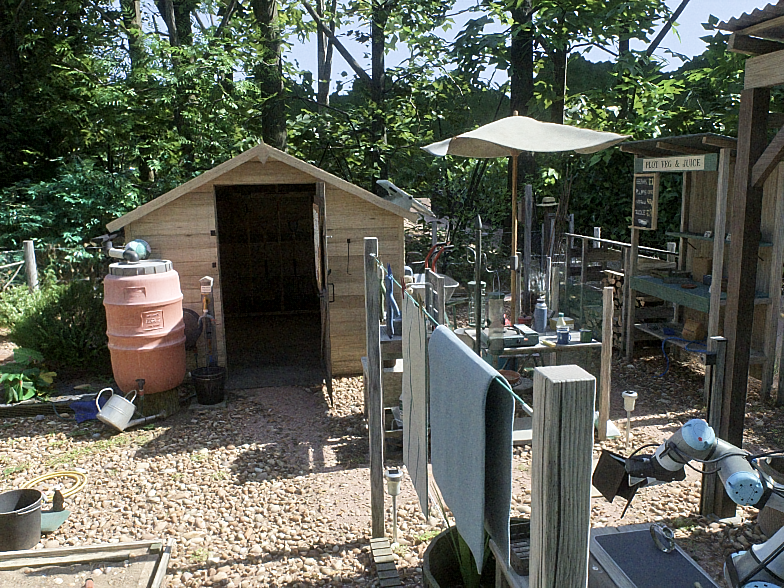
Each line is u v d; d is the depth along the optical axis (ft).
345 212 18.895
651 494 12.012
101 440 15.057
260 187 27.937
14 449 14.694
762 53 9.727
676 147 17.350
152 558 9.825
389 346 13.226
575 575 2.731
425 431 5.879
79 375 19.633
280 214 28.257
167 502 12.111
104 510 11.837
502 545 3.957
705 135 15.147
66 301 19.906
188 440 15.061
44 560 9.692
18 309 24.845
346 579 9.623
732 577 4.450
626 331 20.874
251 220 28.133
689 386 18.083
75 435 15.475
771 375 16.630
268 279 28.241
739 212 10.151
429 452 14.084
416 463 6.638
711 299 16.132
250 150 17.845
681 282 18.280
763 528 10.438
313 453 14.173
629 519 11.126
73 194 30.585
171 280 16.015
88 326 18.814
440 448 4.837
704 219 19.154
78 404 16.853
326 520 11.366
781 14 8.954
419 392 6.280
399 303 19.595
